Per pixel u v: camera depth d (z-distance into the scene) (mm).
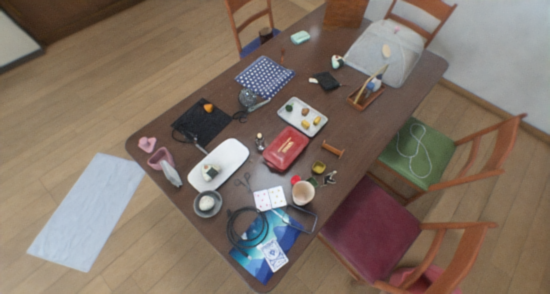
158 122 1002
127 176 1662
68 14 2219
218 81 1124
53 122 1856
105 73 2119
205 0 2701
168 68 2174
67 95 1987
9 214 1516
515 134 977
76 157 1721
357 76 1170
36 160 1699
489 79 1902
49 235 1460
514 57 1702
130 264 1404
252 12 2621
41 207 1544
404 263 1456
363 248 1045
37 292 1323
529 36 1574
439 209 1625
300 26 1343
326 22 1342
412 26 1629
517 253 1506
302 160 939
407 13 1988
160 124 998
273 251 761
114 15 2515
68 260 1401
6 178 1629
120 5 2507
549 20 1465
